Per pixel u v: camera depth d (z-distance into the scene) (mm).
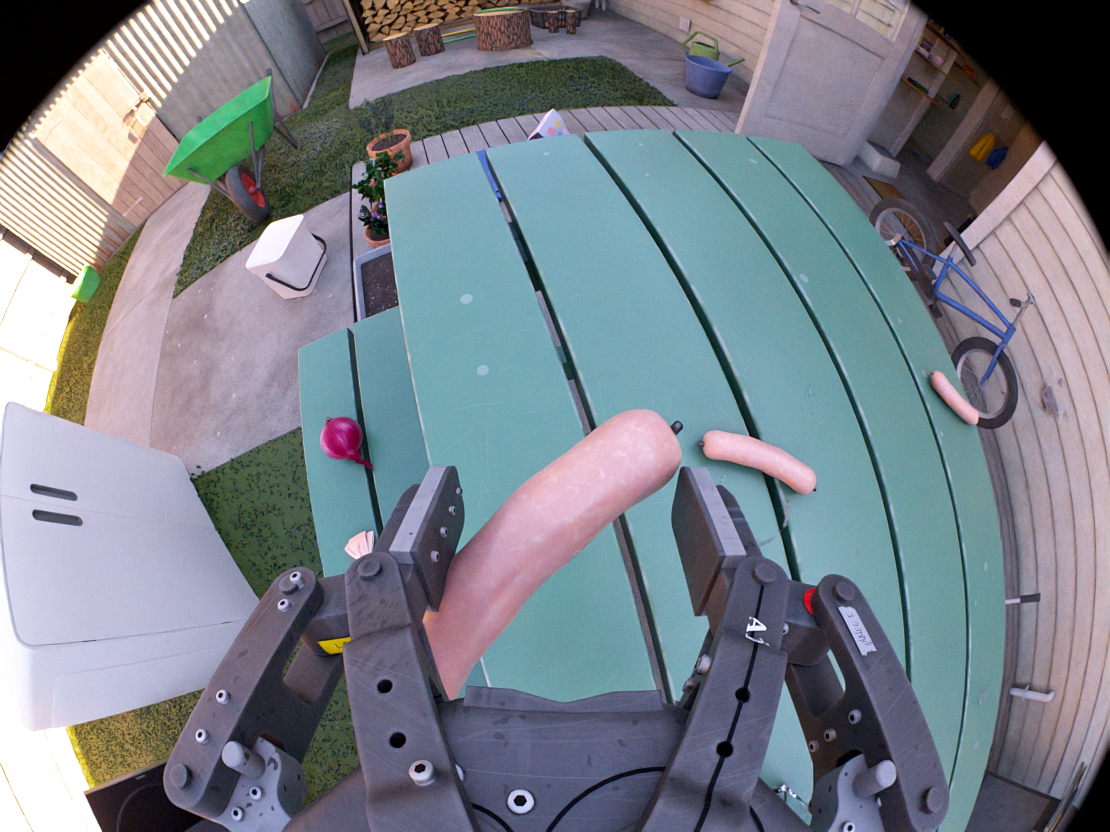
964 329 934
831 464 301
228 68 830
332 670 78
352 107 1481
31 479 380
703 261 338
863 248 330
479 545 103
